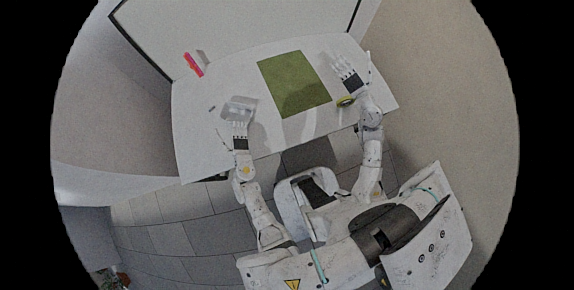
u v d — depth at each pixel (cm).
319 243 133.4
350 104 81.4
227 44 83.1
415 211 16.2
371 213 22.0
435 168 21.4
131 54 48.8
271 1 60.1
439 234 6.4
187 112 83.8
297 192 96.1
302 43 95.1
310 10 73.1
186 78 89.5
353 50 95.2
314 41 95.9
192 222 135.6
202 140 80.1
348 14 79.3
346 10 74.9
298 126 81.8
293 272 16.1
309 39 96.3
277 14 71.7
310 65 90.1
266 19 73.6
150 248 120.9
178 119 82.9
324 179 110.5
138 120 76.6
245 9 60.7
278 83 86.9
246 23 71.8
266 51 93.1
